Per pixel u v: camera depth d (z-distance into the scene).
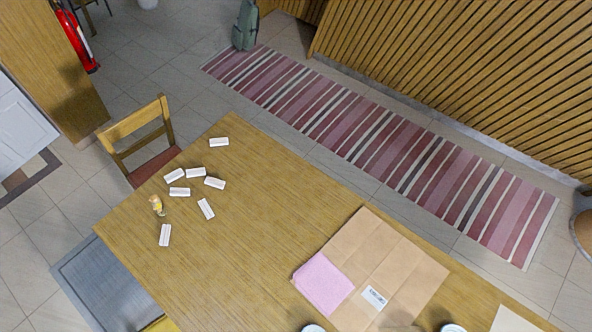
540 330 0.707
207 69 2.328
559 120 1.471
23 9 1.157
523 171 1.748
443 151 1.839
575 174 1.582
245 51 2.409
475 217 1.620
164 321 1.009
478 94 1.648
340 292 0.765
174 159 1.011
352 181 1.775
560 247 1.522
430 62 1.707
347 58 2.070
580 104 1.378
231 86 2.219
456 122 1.884
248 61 2.348
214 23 2.629
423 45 1.672
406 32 1.688
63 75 1.491
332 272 0.790
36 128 1.877
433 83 1.776
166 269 0.827
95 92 1.729
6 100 1.603
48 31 1.287
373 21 1.774
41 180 1.899
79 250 1.647
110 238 0.881
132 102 2.200
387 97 2.091
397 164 1.811
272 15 2.643
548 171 1.704
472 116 1.758
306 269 0.798
